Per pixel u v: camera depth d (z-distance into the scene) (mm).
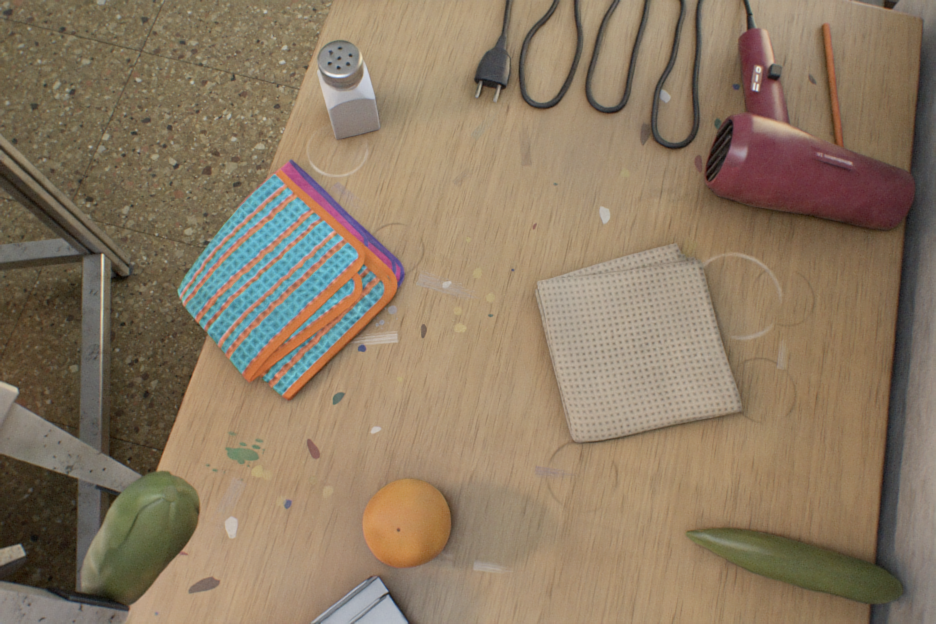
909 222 828
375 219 767
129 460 1468
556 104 813
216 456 692
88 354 1385
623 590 671
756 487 702
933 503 660
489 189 781
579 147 799
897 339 791
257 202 744
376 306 730
